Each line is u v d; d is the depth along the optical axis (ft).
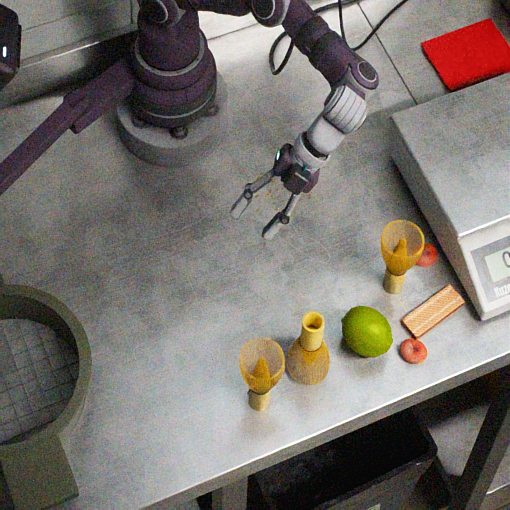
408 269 5.287
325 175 5.817
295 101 6.040
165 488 4.996
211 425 5.145
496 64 6.161
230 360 5.303
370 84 4.668
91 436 5.104
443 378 5.287
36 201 5.696
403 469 6.735
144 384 5.233
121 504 4.956
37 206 5.682
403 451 7.225
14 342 5.317
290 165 4.757
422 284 5.524
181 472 5.034
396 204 5.743
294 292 5.485
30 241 5.583
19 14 5.613
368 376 5.282
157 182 5.769
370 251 5.606
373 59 6.192
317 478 8.153
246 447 5.098
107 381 5.235
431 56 6.175
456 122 5.633
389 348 5.274
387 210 5.724
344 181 5.802
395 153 5.764
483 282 5.353
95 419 5.143
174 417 5.158
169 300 5.446
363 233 5.655
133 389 5.219
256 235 5.634
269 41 6.234
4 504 4.941
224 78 6.102
